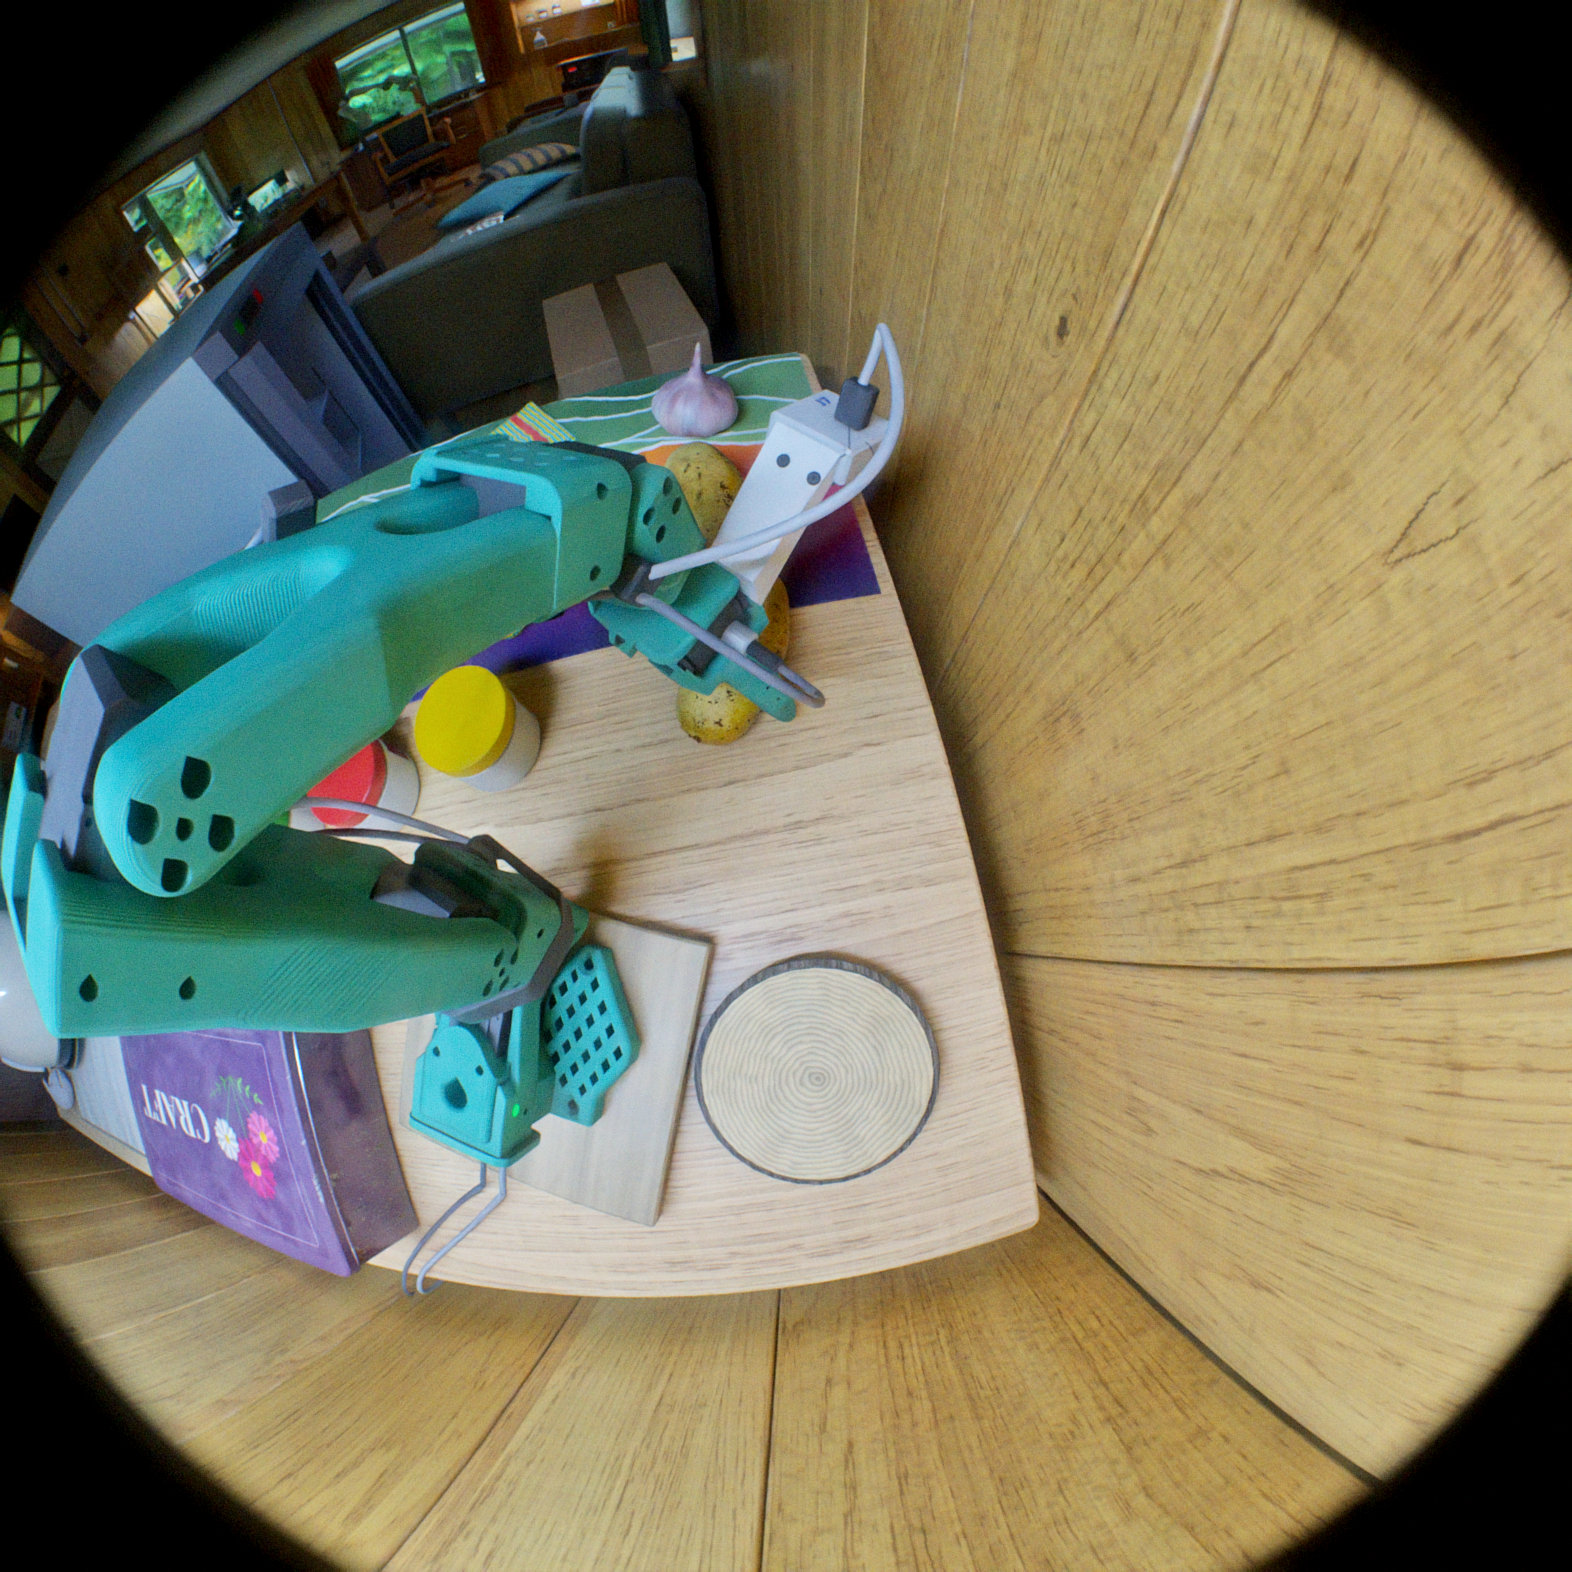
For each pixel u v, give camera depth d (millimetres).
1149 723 170
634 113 645
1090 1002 240
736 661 164
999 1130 255
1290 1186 98
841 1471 105
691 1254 237
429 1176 242
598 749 308
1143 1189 186
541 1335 209
